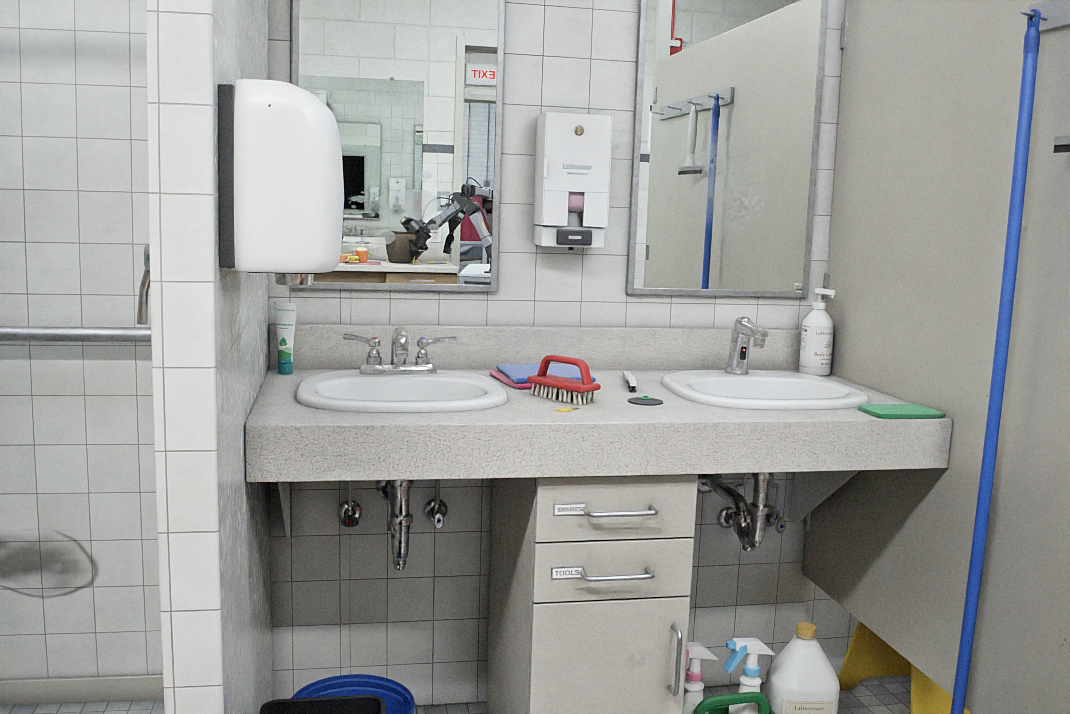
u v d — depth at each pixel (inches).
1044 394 65.23
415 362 83.20
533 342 90.49
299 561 90.32
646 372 91.59
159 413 50.06
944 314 76.54
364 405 70.38
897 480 83.03
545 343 90.72
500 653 86.64
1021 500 67.42
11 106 79.66
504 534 84.70
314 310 87.04
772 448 72.62
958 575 74.43
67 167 81.25
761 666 101.36
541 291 90.69
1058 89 63.76
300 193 51.41
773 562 99.70
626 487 72.03
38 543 85.57
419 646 93.85
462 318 89.68
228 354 56.09
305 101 51.13
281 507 89.22
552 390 77.54
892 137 83.90
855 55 89.98
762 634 100.78
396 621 93.02
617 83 89.00
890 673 100.74
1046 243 65.06
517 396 78.08
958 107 74.62
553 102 88.17
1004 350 66.94
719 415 73.52
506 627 83.51
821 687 85.95
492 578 91.39
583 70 88.23
